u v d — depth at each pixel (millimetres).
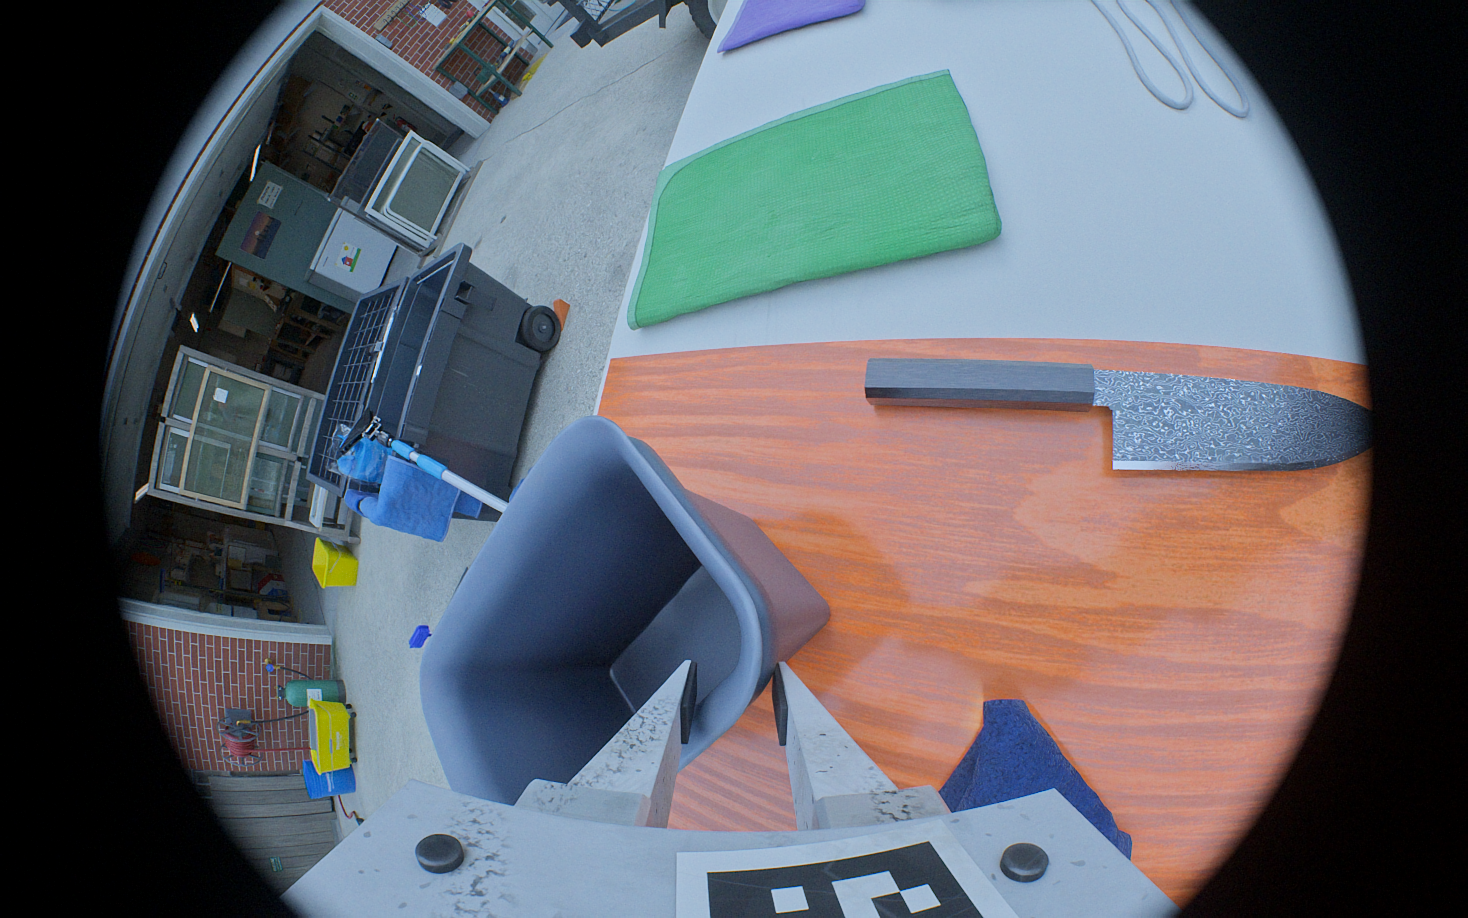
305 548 3682
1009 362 211
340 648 2540
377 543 2365
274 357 6235
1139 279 198
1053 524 200
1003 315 239
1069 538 194
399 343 1545
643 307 368
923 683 213
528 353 1622
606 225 1788
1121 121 212
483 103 3402
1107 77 220
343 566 2408
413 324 1584
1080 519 193
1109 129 217
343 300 3991
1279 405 134
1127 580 174
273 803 1912
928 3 323
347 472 1290
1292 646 112
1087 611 181
